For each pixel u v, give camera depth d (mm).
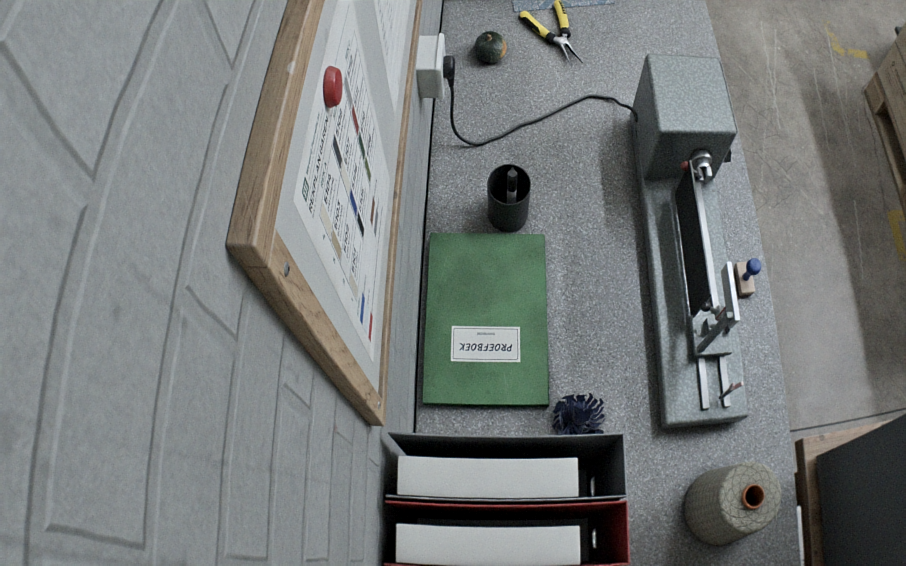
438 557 623
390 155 739
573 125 1319
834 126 2509
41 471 127
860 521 804
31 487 120
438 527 642
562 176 1255
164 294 224
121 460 175
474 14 1474
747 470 818
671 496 943
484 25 1457
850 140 2475
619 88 1376
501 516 817
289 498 360
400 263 898
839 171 2388
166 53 224
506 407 1018
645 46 1445
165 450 210
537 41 1437
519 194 1210
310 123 405
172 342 228
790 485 946
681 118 1094
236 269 304
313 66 409
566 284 1138
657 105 1107
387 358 672
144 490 187
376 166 648
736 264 1147
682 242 1119
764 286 1145
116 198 189
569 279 1143
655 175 1192
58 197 152
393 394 808
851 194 2333
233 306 298
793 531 901
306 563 376
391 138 744
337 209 483
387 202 721
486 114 1325
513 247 1153
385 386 653
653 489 950
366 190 597
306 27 370
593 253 1172
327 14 438
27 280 134
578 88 1370
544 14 1483
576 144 1295
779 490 801
